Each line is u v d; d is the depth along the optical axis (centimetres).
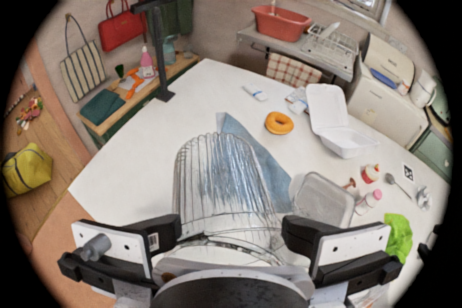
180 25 141.4
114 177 54.9
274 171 56.8
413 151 79.6
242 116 72.7
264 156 61.7
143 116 70.3
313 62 88.8
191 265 5.9
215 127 68.8
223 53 165.3
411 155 68.9
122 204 50.2
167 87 73.7
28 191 112.9
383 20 79.1
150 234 11.6
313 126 69.1
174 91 79.5
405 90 70.6
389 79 77.4
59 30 63.2
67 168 133.1
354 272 6.6
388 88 73.4
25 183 102.0
